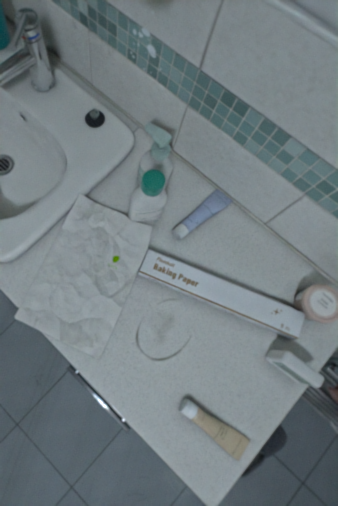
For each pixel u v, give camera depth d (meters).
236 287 0.590
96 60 0.661
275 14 0.356
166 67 0.533
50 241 0.646
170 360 0.585
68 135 0.681
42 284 0.622
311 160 0.460
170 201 0.666
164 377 0.578
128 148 0.675
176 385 0.574
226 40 0.421
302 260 0.631
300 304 0.584
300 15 0.339
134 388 0.573
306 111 0.412
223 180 0.645
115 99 0.716
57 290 0.619
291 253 0.635
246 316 0.577
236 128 0.521
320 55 0.353
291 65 0.384
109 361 0.585
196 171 0.680
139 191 0.528
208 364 0.583
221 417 0.560
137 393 0.571
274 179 0.541
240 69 0.437
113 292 0.617
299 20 0.342
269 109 0.449
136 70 0.593
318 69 0.365
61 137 0.680
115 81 0.666
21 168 0.809
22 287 0.622
